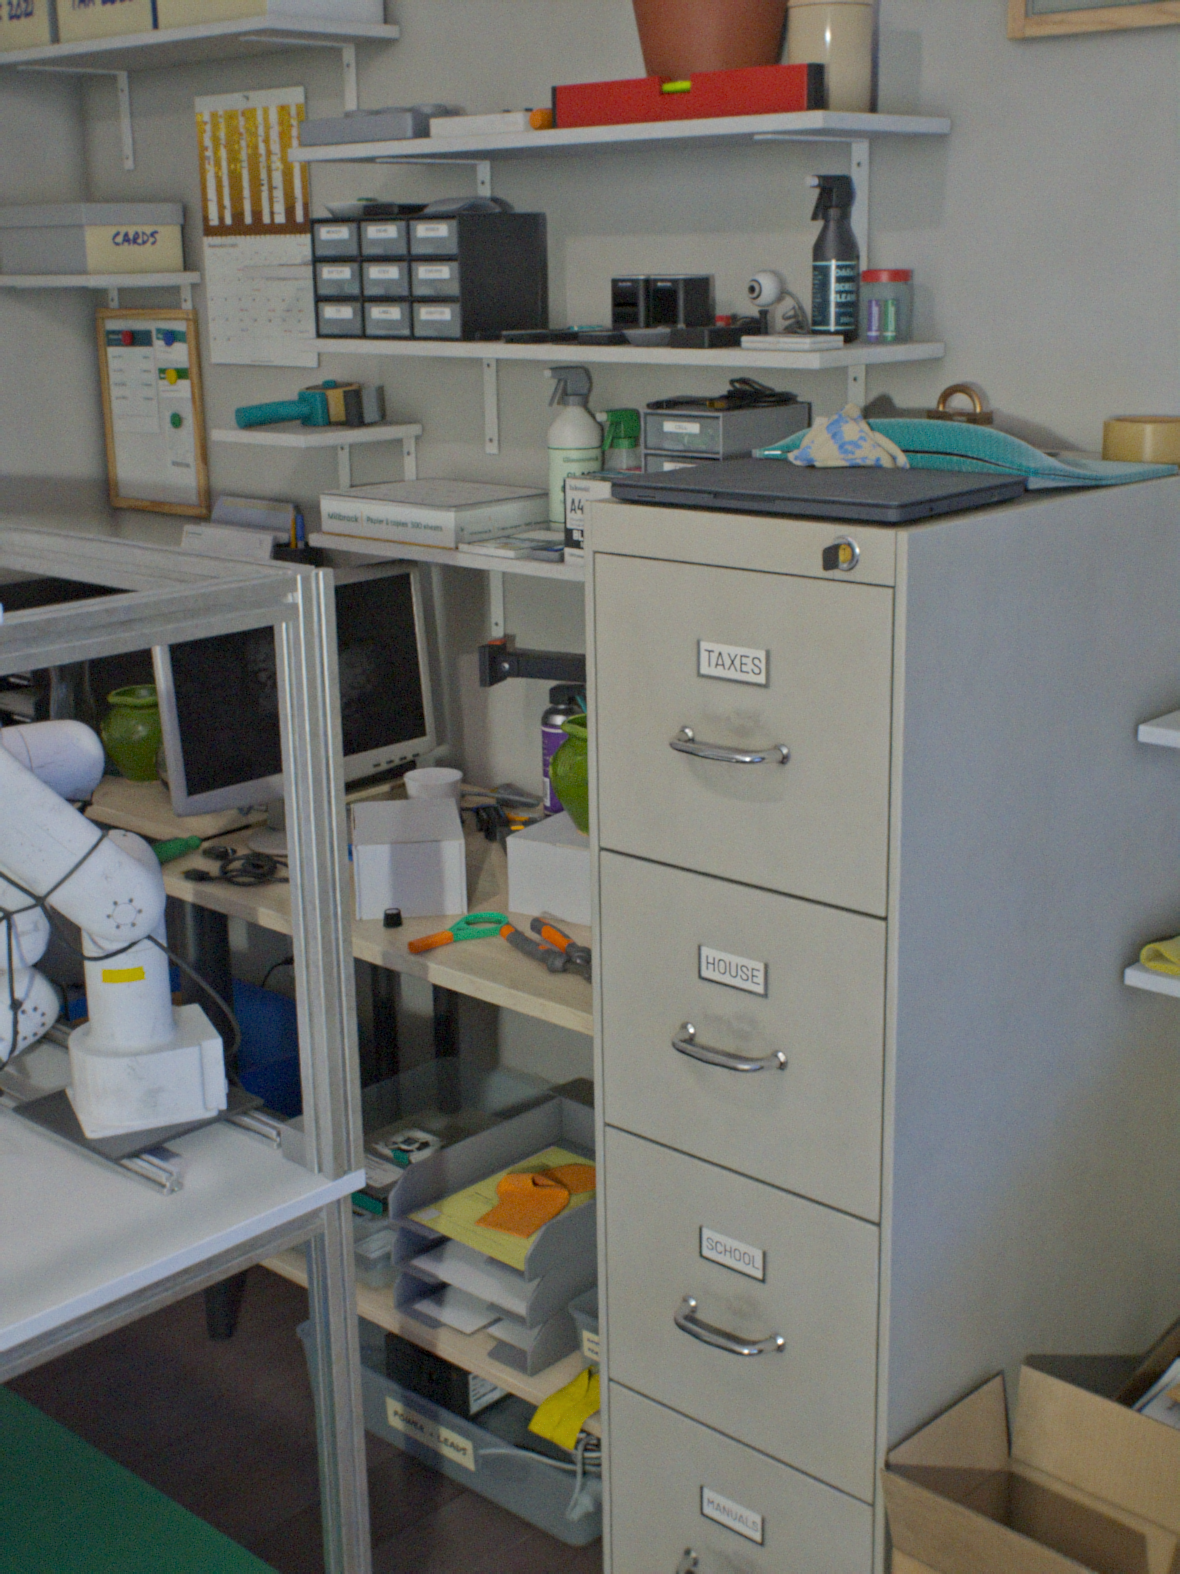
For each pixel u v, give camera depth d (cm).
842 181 240.8
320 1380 196.2
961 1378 203.9
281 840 283.4
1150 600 206.4
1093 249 228.2
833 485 185.0
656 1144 208.0
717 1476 211.8
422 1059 342.0
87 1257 175.4
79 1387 285.1
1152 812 214.8
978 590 181.3
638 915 202.6
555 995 226.8
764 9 236.1
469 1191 268.5
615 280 260.1
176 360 347.1
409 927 250.4
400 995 342.5
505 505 280.1
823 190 240.4
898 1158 187.4
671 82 239.2
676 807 196.0
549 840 251.1
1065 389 234.2
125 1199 186.0
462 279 264.5
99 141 350.5
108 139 348.6
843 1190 191.5
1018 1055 201.5
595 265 279.2
